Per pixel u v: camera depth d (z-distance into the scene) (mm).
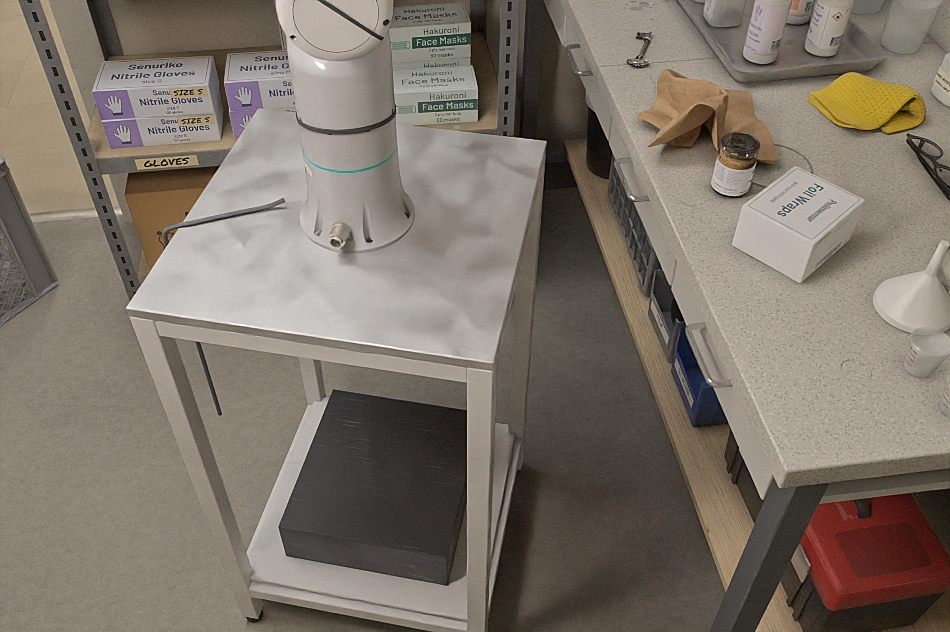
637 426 2074
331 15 917
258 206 1266
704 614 1752
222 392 2143
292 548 1644
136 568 1818
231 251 1210
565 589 1788
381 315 1126
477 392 1115
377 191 1172
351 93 1058
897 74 1446
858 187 1236
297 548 1640
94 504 1924
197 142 1961
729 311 1066
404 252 1210
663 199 1216
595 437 2052
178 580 1800
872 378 993
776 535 1039
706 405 1746
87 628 1729
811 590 1433
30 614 1749
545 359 2220
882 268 1120
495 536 1719
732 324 1051
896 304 1044
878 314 1063
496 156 1365
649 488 1956
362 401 1803
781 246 1090
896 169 1265
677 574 1812
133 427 2069
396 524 1605
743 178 1190
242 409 2107
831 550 1405
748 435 1082
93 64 2236
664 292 1982
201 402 2121
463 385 2160
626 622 1740
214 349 2241
